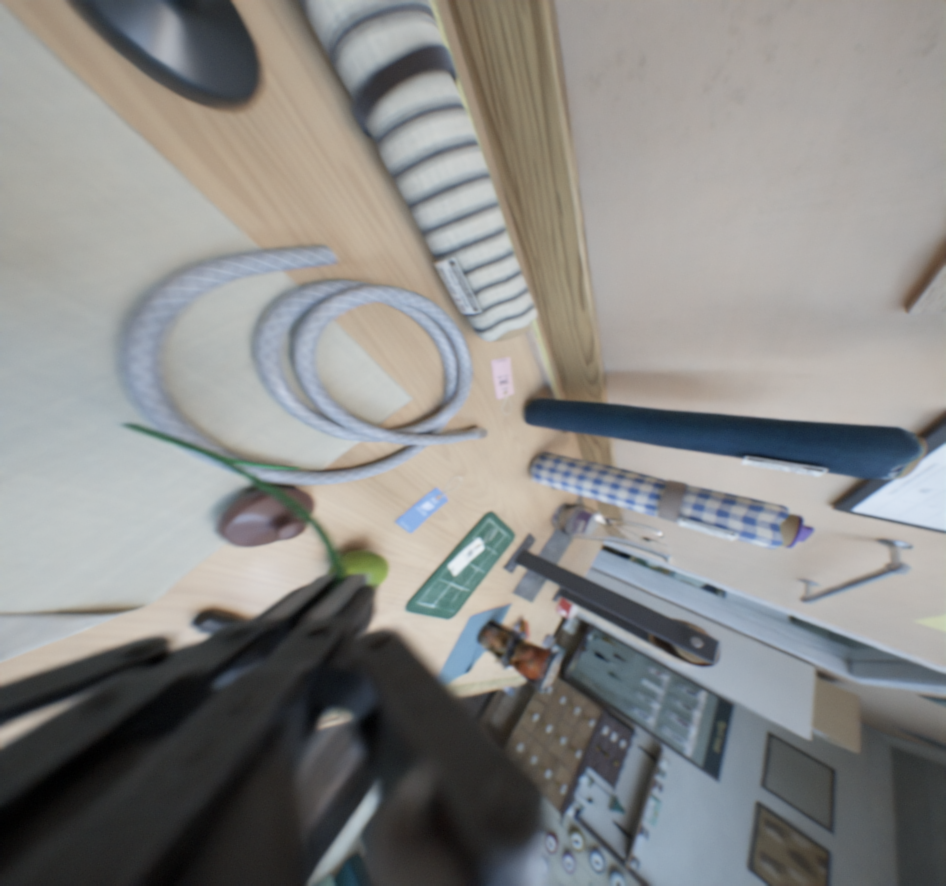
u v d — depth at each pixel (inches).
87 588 7.78
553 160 12.35
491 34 10.26
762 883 85.97
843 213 10.71
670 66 9.85
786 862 87.06
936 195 9.51
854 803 91.62
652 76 10.19
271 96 7.74
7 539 6.65
